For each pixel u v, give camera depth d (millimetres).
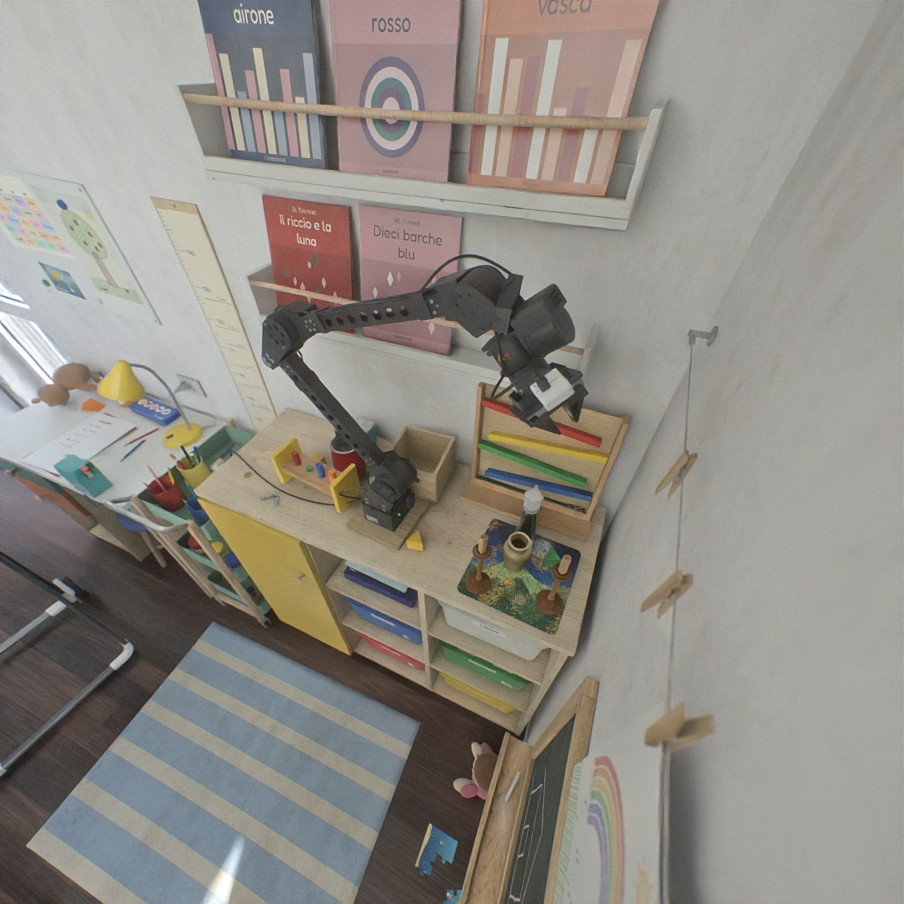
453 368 891
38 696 1647
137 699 1624
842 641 207
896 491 205
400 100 663
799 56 512
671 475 472
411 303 601
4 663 1737
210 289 1199
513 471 1097
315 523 1079
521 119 564
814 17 493
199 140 793
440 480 1097
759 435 370
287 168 750
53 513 2265
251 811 1386
